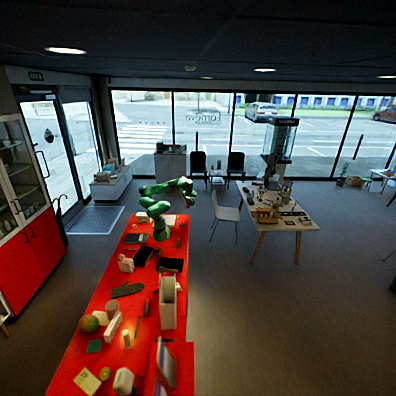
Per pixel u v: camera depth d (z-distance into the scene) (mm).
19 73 2710
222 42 1074
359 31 828
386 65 1809
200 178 5964
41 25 848
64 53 1556
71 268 2935
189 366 1009
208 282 2769
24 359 1947
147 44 1166
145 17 722
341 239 3636
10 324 2230
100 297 1538
